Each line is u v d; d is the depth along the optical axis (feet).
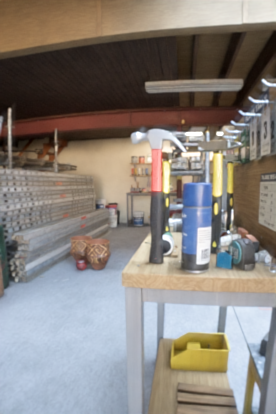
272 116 1.894
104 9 5.852
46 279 8.493
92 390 3.677
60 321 5.774
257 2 5.244
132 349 1.769
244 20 5.319
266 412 1.655
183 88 9.254
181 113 12.526
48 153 21.100
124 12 5.781
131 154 20.993
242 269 1.680
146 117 12.853
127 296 1.718
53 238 9.994
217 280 1.581
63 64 7.553
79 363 4.309
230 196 2.930
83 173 21.917
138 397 1.820
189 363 3.377
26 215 9.486
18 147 22.733
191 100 11.343
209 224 1.647
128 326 1.748
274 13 5.214
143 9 5.695
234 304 1.614
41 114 13.162
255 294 1.582
